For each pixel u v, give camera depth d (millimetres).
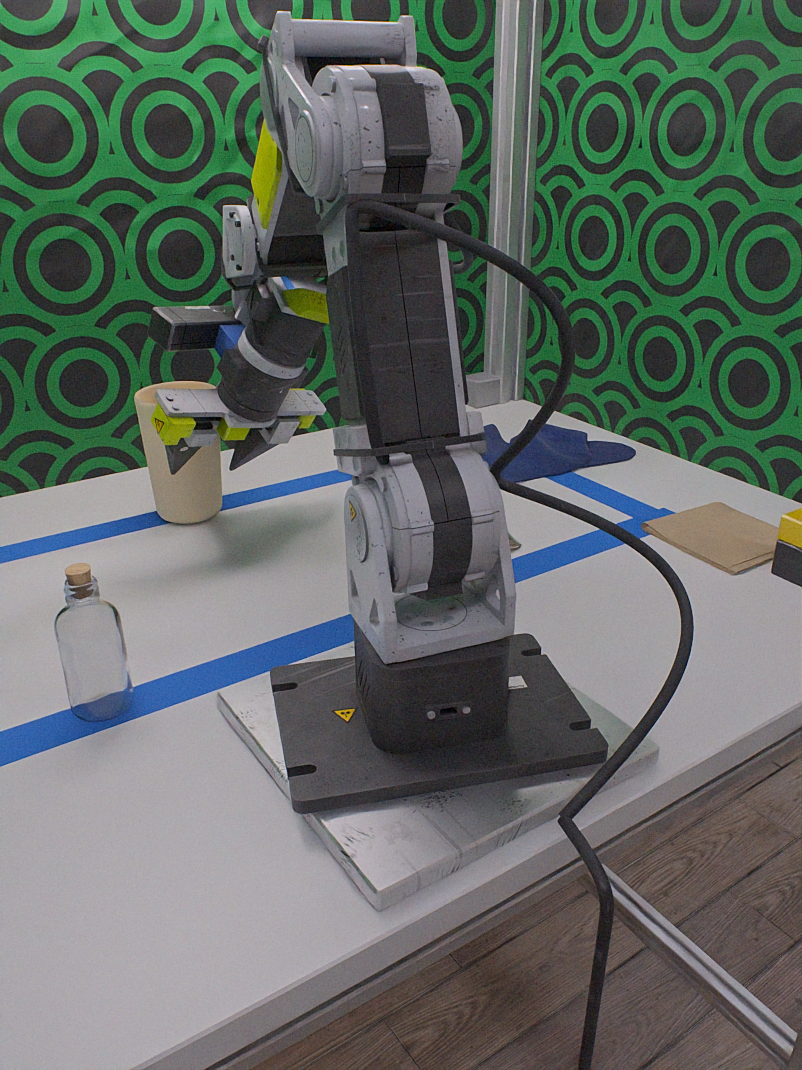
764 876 1507
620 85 921
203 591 705
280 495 882
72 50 775
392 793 469
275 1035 408
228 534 801
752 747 550
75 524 822
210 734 542
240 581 720
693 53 839
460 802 468
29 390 860
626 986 1317
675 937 1145
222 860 449
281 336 681
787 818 1633
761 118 798
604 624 657
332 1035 1248
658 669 603
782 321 831
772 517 831
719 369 904
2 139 770
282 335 681
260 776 507
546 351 1118
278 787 499
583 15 938
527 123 1027
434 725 487
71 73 781
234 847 457
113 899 426
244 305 712
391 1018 1272
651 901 1461
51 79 774
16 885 433
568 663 611
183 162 864
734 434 908
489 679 483
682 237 903
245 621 663
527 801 469
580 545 778
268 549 773
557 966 1350
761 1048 1028
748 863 1534
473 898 437
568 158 1007
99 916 417
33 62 762
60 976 387
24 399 860
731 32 801
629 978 1329
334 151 430
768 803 1670
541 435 1013
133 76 810
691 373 936
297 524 820
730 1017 1062
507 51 1003
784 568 715
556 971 1342
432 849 438
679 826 1618
